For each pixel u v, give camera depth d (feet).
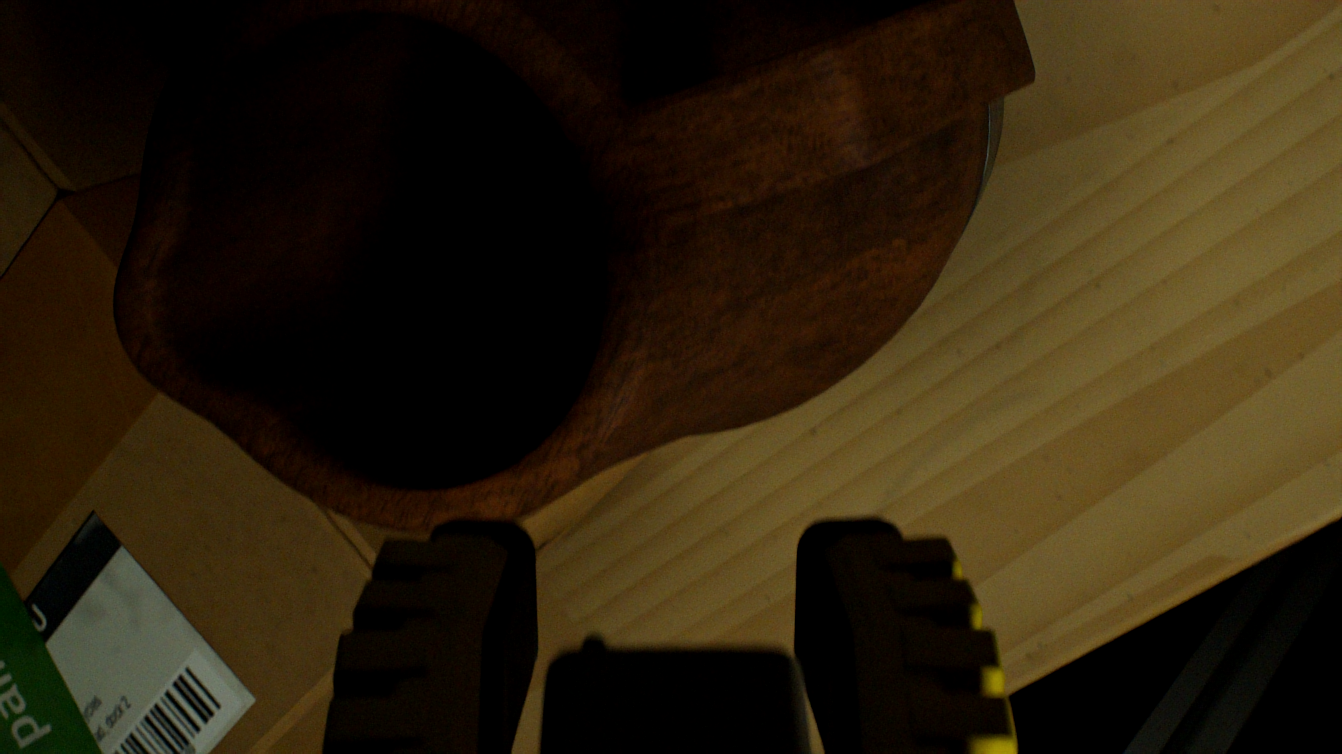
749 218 1.284
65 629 1.763
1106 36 1.609
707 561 1.919
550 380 1.536
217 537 1.655
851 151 1.129
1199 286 1.629
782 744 0.588
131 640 1.730
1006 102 1.661
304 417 1.356
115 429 1.669
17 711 1.734
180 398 1.357
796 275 1.357
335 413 1.376
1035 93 1.648
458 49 1.596
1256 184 1.586
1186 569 1.700
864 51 1.143
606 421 1.235
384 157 1.532
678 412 1.334
